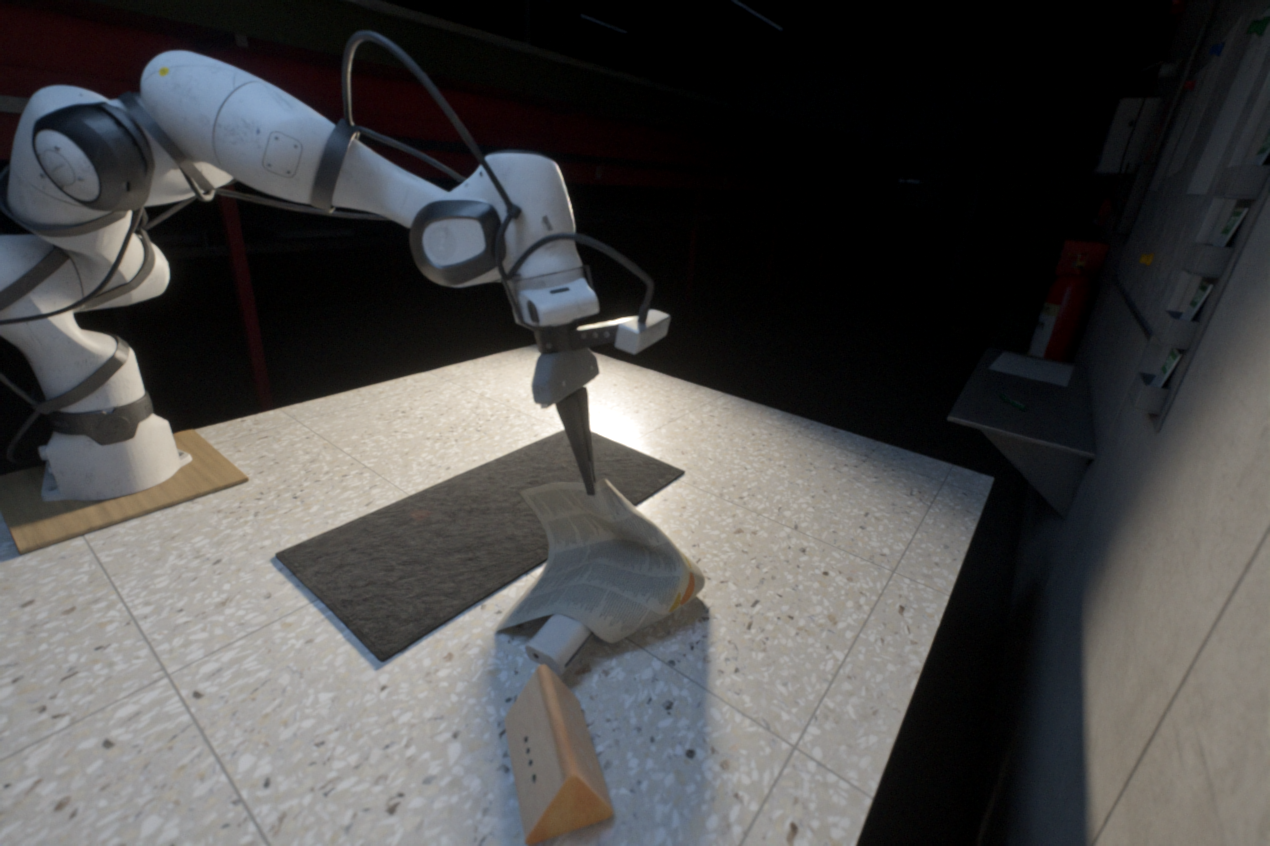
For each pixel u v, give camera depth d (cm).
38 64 211.6
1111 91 517.1
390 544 83.7
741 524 95.7
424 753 55.1
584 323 539.9
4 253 74.2
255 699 59.2
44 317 74.8
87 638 65.1
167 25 216.9
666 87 441.8
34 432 276.4
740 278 848.3
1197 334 79.0
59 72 216.2
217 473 97.7
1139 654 63.4
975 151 755.1
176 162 61.2
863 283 888.6
